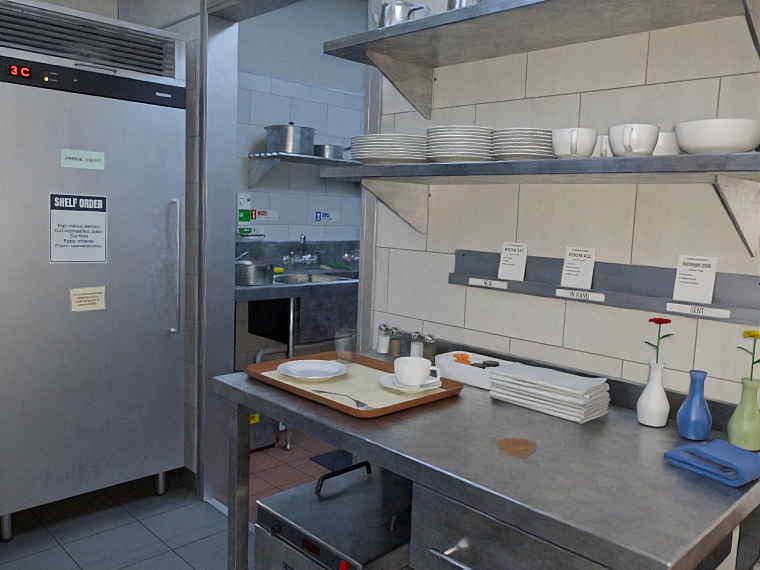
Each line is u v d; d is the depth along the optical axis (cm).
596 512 89.7
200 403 279.9
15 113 221.9
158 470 274.2
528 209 158.4
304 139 372.5
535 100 155.5
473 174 132.9
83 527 256.4
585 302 145.6
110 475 259.5
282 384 142.7
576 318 150.6
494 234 166.1
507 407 137.4
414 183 176.9
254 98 383.9
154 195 260.1
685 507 92.4
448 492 101.6
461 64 170.9
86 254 243.6
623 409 139.2
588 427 126.3
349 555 131.6
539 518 89.8
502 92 162.2
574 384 133.4
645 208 137.7
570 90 148.8
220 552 241.9
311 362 161.4
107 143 244.8
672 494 96.7
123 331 257.0
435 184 178.0
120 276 253.8
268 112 391.8
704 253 129.7
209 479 283.2
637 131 111.8
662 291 135.4
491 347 168.5
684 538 83.3
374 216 196.0
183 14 277.1
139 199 255.9
